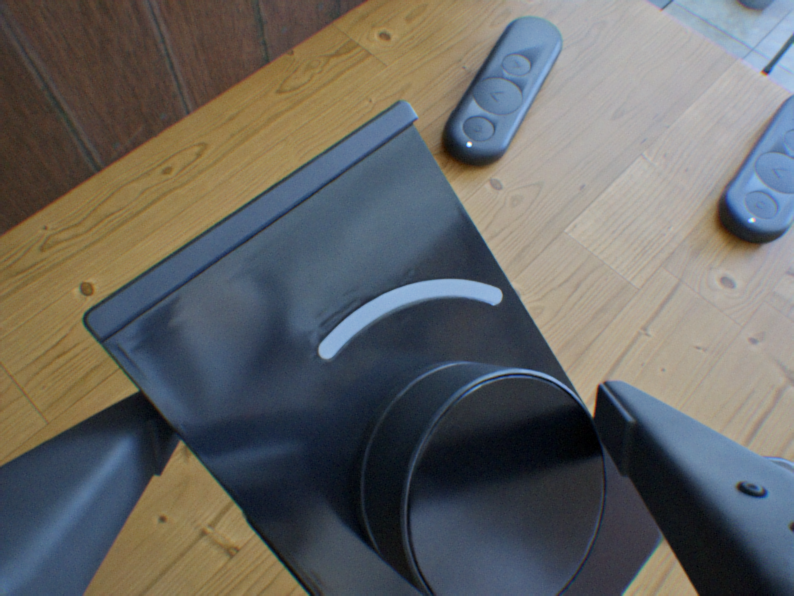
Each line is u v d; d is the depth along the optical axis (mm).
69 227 334
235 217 100
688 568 84
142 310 94
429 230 120
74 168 335
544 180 366
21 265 322
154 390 97
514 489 104
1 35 259
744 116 397
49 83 290
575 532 109
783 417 308
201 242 98
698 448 94
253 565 265
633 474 104
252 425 104
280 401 106
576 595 135
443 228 122
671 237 352
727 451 93
